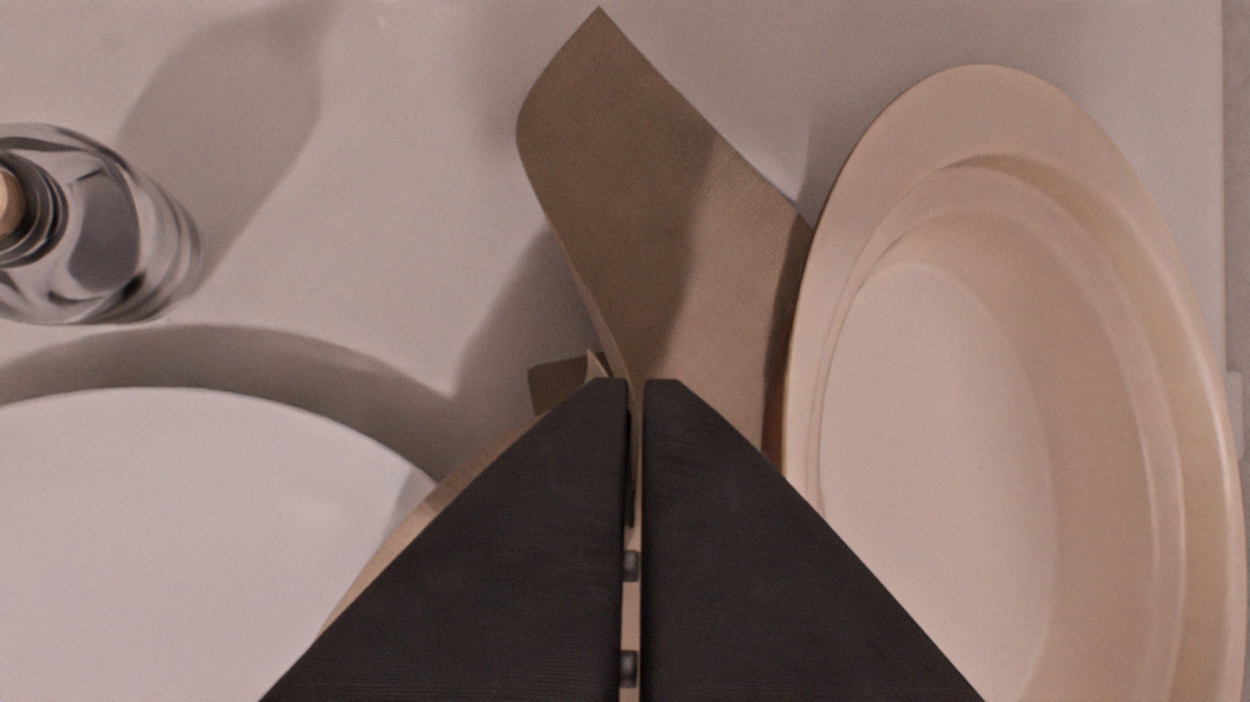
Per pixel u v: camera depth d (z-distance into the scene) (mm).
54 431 197
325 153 233
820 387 245
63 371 212
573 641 69
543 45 254
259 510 220
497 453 121
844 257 226
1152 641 296
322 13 232
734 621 72
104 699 211
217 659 220
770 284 274
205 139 222
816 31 287
